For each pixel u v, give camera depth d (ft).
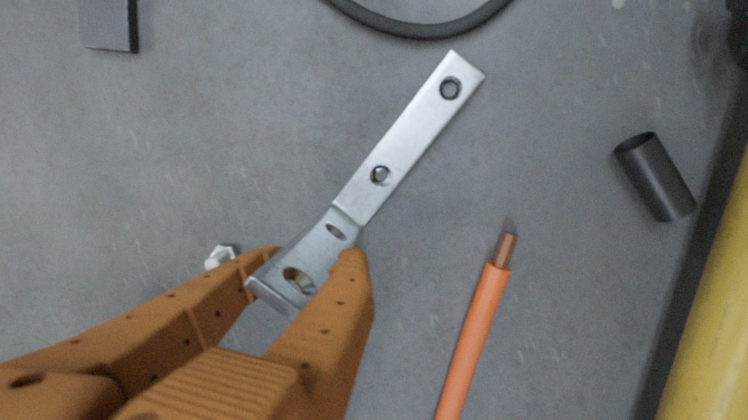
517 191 0.593
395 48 0.556
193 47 0.573
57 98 0.604
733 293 0.489
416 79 0.564
